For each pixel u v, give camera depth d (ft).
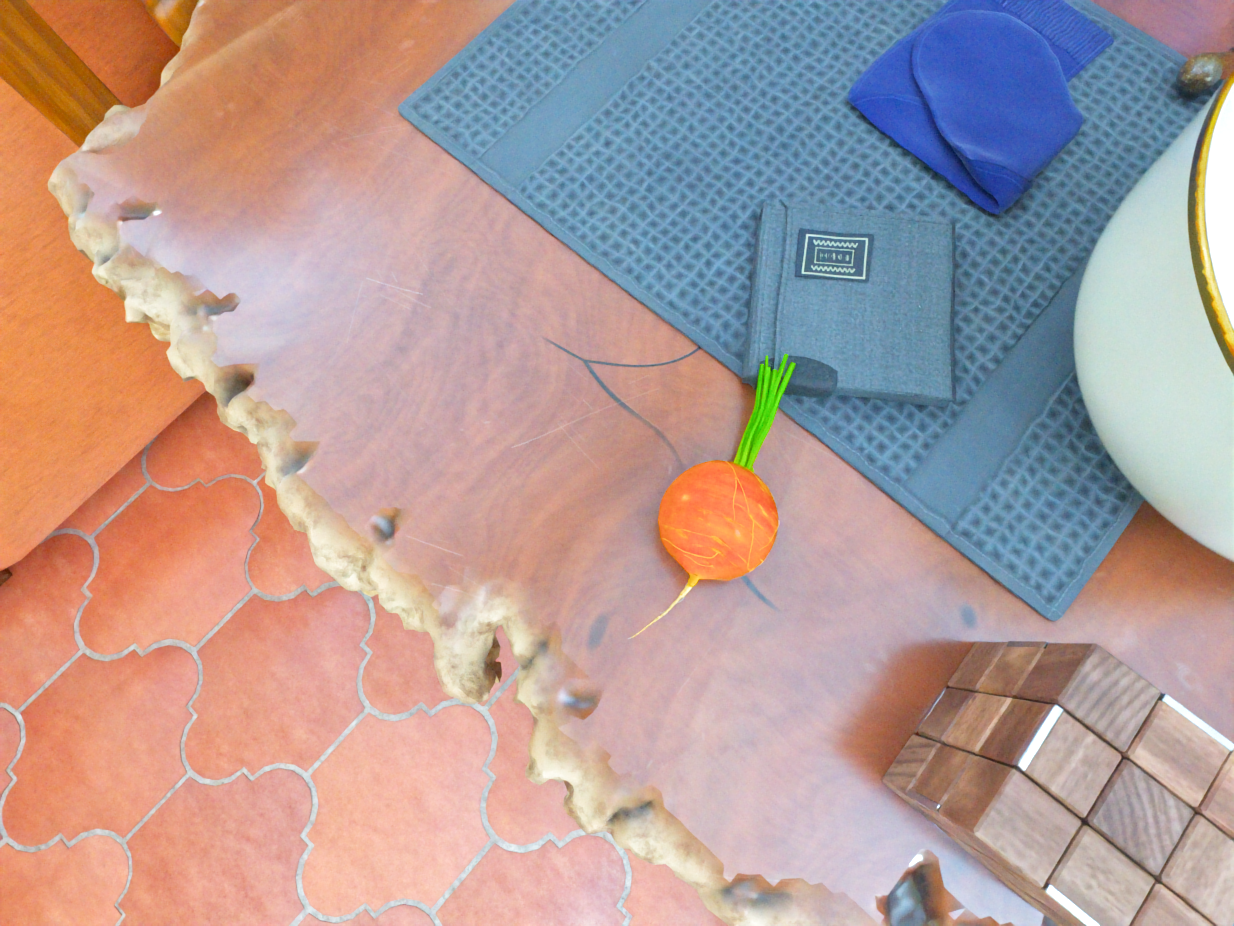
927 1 1.209
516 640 0.979
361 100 1.193
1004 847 0.653
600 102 1.170
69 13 2.033
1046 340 1.039
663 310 1.067
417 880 3.159
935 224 1.049
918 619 0.947
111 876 3.194
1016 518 0.971
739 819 0.888
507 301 1.087
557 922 3.103
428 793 3.253
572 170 1.137
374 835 3.212
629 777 0.905
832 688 0.926
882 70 1.164
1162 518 0.974
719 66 1.184
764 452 1.013
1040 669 0.751
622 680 0.936
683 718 0.921
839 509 0.989
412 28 1.231
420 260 1.110
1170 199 0.704
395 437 1.033
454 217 1.129
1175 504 0.795
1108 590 0.951
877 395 0.999
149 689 3.407
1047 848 0.652
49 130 2.190
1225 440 0.671
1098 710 0.682
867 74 1.164
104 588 3.540
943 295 1.018
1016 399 1.016
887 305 1.016
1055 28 1.178
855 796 0.892
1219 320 0.628
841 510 0.988
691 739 0.914
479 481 1.012
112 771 3.312
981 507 0.976
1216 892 0.639
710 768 0.904
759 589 0.962
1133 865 0.646
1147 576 0.954
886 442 1.004
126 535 3.610
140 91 2.323
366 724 3.339
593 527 0.991
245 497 3.647
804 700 0.923
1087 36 1.172
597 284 1.091
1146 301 0.728
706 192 1.120
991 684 0.819
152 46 2.267
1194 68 1.089
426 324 1.080
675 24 1.209
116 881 3.188
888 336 1.002
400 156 1.162
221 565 3.557
